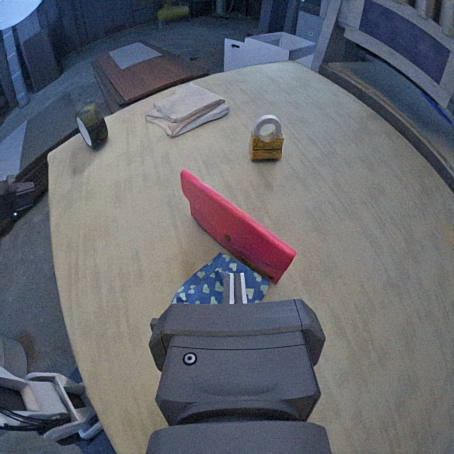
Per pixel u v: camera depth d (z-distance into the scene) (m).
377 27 0.621
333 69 0.995
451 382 0.145
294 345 0.097
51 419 0.257
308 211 0.392
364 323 0.269
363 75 1.001
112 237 0.356
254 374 0.085
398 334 0.246
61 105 1.813
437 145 0.644
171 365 0.091
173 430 0.052
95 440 0.558
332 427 0.185
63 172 0.456
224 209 0.271
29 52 2.856
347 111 0.649
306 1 2.302
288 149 0.494
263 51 1.476
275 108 0.606
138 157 0.474
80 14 4.637
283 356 0.092
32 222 1.426
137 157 0.474
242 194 0.413
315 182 0.436
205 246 0.351
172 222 0.376
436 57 0.413
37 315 1.004
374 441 0.151
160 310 0.292
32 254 1.256
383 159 0.505
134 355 0.252
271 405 0.065
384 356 0.231
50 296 1.098
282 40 1.918
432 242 0.343
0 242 1.280
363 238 0.358
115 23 5.816
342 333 0.265
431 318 0.244
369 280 0.309
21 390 0.265
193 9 7.292
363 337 0.256
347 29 0.733
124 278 0.316
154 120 0.558
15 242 1.299
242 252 0.312
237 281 0.178
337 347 0.254
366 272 0.318
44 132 1.513
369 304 0.285
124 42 5.007
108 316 0.280
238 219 0.262
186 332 0.111
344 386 0.218
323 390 0.221
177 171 0.446
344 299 0.295
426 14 0.313
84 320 0.271
